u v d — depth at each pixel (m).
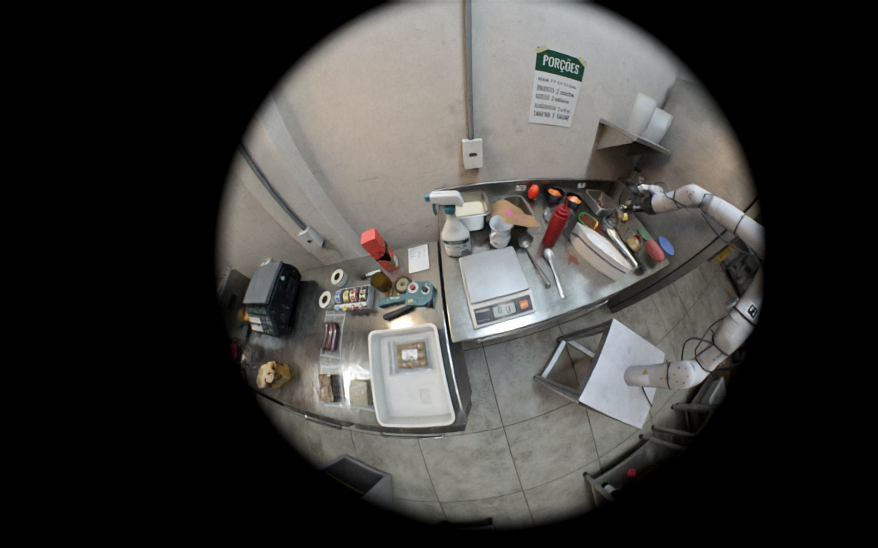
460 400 0.442
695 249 0.444
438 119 0.439
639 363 0.472
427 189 0.672
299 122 0.228
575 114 0.485
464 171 0.646
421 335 0.562
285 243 0.565
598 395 0.426
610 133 0.510
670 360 0.917
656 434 0.520
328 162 0.402
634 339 0.537
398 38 0.174
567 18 0.154
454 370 0.507
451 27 0.185
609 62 0.271
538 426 0.792
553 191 0.749
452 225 0.456
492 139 0.550
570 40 0.226
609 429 0.690
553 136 0.571
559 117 0.495
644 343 0.519
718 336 0.153
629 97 0.386
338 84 0.212
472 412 0.864
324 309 0.573
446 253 0.588
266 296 0.358
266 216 0.385
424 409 0.407
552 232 0.550
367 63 0.203
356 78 0.226
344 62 0.165
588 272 0.553
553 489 0.433
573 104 0.446
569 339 0.989
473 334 0.436
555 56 0.285
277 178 0.266
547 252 0.592
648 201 0.437
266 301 0.350
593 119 0.502
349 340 0.515
